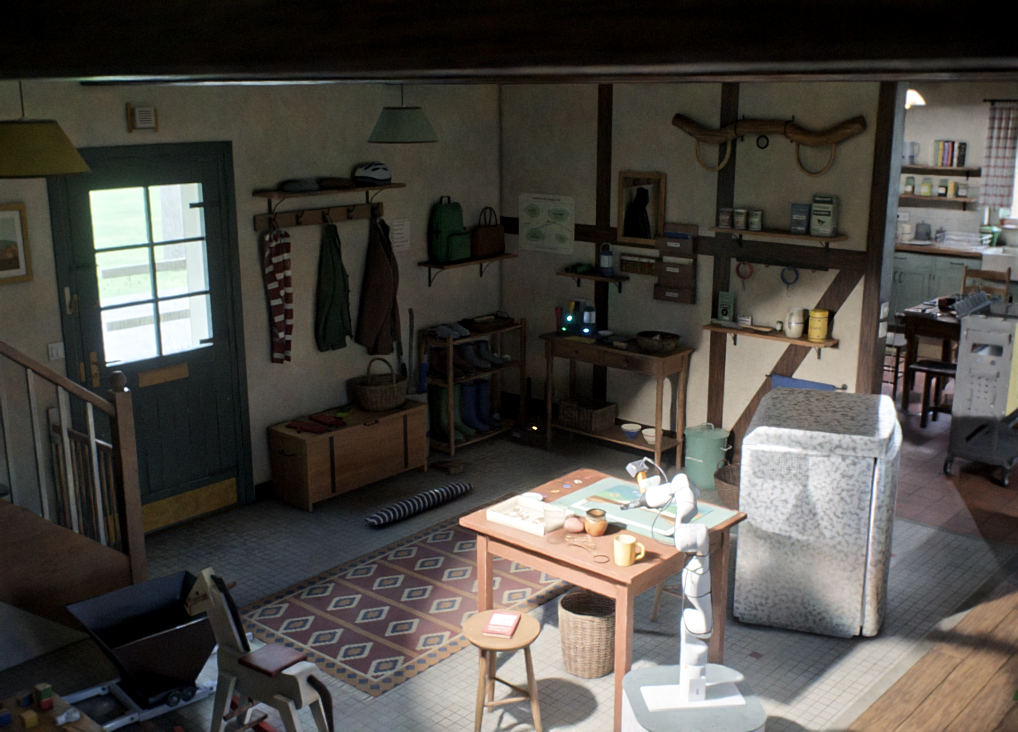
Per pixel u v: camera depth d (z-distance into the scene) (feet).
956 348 31.335
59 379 15.674
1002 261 33.746
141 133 19.052
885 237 20.054
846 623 16.419
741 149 21.667
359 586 18.342
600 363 23.666
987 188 35.328
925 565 19.060
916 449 25.117
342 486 22.122
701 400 23.411
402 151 23.596
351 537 20.383
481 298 26.238
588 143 24.115
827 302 21.060
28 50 4.937
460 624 17.027
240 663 12.790
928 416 27.606
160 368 20.086
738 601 16.917
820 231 20.426
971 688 15.174
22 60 4.992
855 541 16.078
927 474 23.504
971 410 23.108
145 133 19.108
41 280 18.166
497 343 26.709
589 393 25.440
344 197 22.625
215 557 19.548
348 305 22.452
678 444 23.638
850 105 20.034
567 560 13.787
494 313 26.551
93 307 18.928
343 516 21.383
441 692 15.149
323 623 17.083
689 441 22.622
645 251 23.648
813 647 16.304
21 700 12.020
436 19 3.253
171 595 15.756
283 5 3.705
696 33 2.690
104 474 17.797
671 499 13.122
